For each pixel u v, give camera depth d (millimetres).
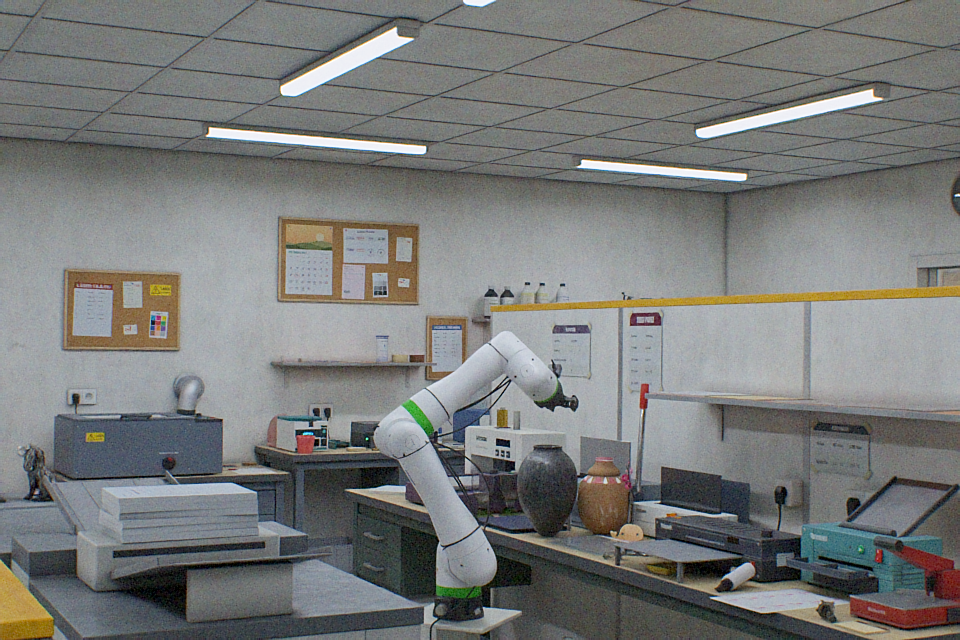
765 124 6119
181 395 7400
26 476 7216
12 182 7200
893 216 8002
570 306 5452
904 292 3806
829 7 4247
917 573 3330
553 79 5428
